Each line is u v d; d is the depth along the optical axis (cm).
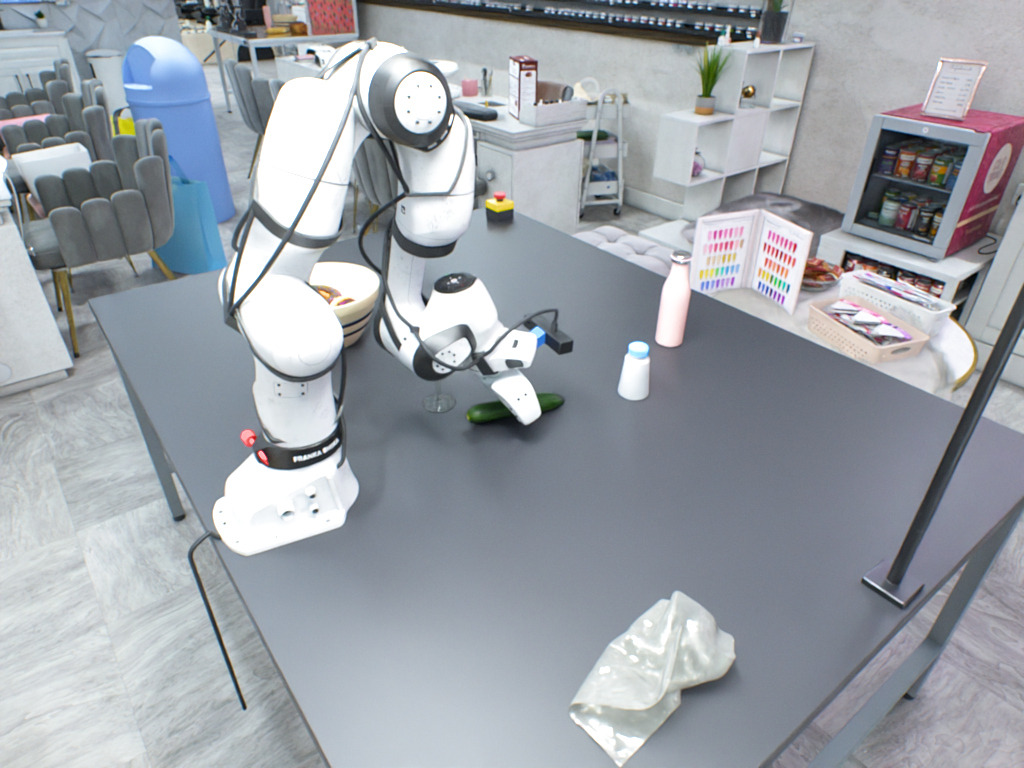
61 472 227.5
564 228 378.2
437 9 568.9
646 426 126.6
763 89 334.5
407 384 138.0
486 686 81.7
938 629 148.2
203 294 172.6
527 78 338.2
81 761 147.2
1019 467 117.5
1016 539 205.7
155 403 131.4
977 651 172.5
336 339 85.6
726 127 326.5
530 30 493.1
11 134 382.8
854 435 124.9
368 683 81.8
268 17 650.0
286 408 93.8
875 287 219.5
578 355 148.5
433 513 106.6
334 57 87.6
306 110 78.8
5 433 245.3
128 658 168.5
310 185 81.5
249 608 90.9
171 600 183.5
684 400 134.0
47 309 259.6
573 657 85.1
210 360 145.2
